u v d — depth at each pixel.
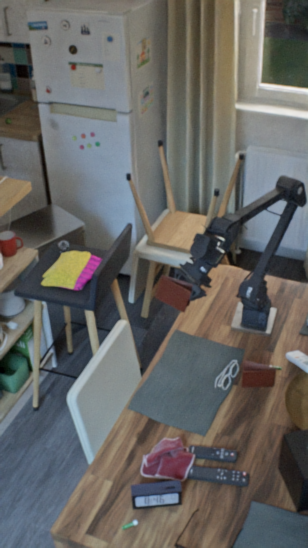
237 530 1.670
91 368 2.137
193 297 1.912
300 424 1.921
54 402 3.071
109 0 3.167
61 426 2.946
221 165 3.622
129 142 3.270
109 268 2.533
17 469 2.749
